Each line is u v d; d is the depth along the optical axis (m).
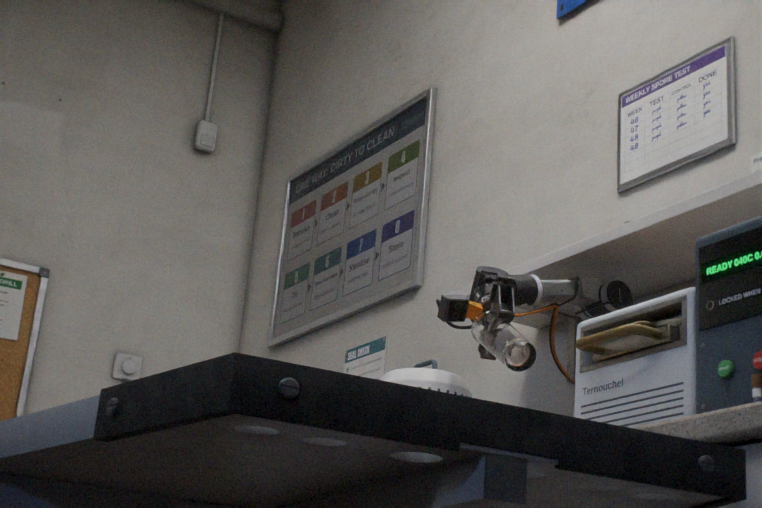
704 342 1.608
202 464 0.948
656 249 2.347
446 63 3.541
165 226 4.234
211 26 4.533
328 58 4.228
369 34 4.008
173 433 0.847
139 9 4.401
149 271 4.162
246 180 4.439
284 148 4.348
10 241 3.950
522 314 2.377
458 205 3.296
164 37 4.423
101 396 0.884
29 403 3.847
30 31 4.171
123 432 0.845
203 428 0.824
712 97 2.556
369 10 4.052
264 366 0.776
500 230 3.102
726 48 2.560
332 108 4.101
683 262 2.401
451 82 3.490
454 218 3.297
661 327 1.682
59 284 3.994
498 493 0.827
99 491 1.092
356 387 0.799
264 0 4.680
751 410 1.396
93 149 4.174
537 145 3.060
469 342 3.093
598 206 2.799
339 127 4.021
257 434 0.833
